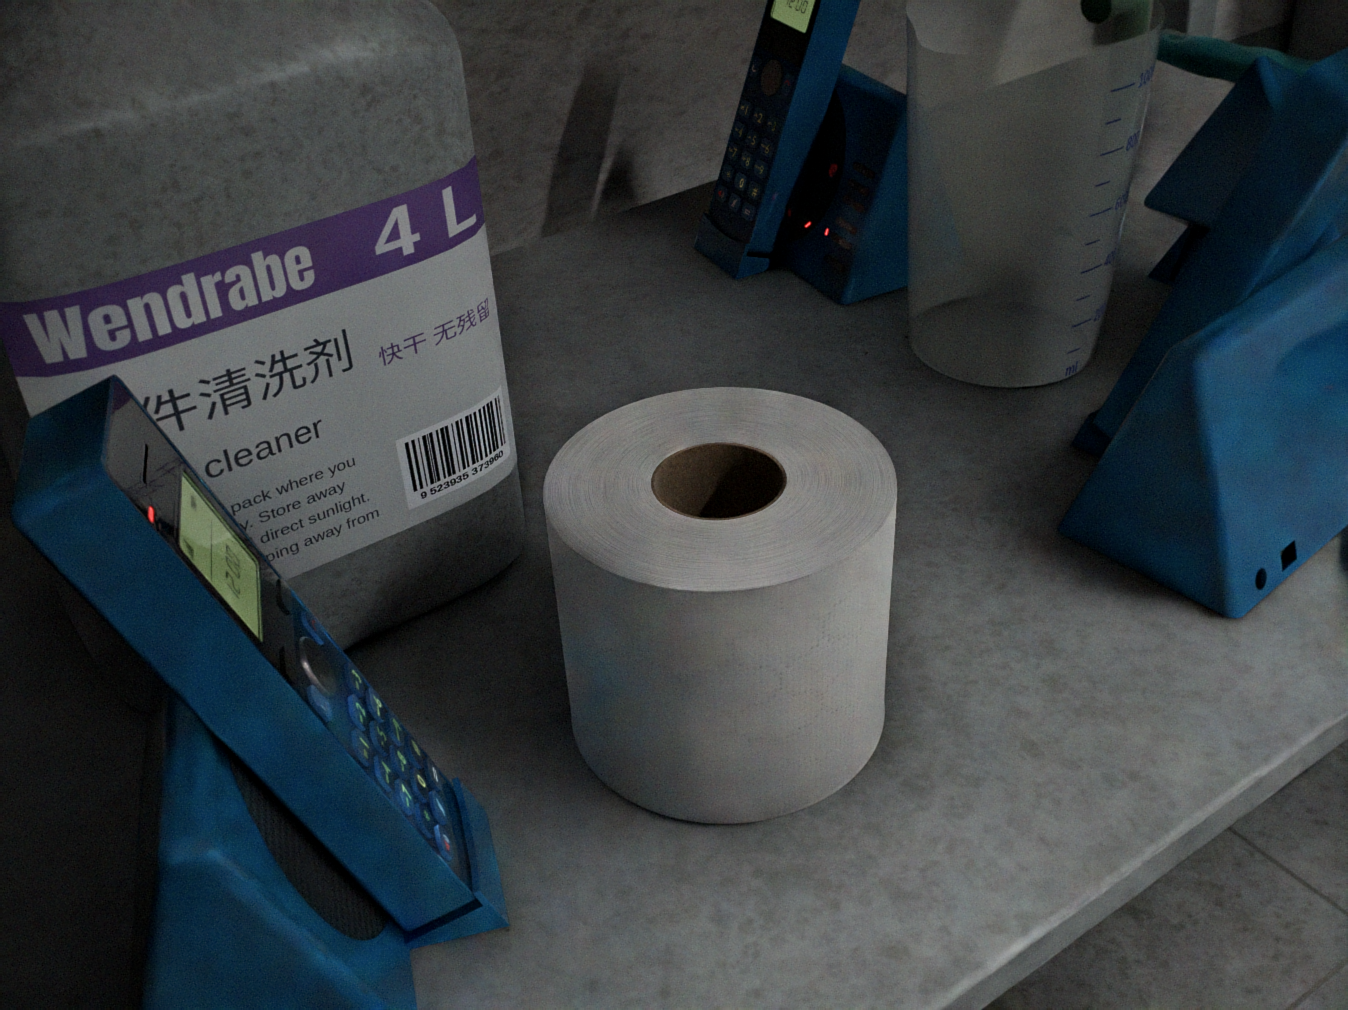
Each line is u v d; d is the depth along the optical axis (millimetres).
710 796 455
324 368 474
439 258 482
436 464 520
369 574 525
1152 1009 648
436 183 468
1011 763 478
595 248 810
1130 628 529
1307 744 481
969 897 435
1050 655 520
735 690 428
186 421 453
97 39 405
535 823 467
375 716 415
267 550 494
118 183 407
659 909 437
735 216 772
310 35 428
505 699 515
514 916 437
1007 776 473
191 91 410
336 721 382
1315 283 534
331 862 404
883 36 982
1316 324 537
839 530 425
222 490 473
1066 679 509
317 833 392
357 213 454
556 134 865
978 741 487
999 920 427
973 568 562
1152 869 451
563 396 682
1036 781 471
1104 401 655
